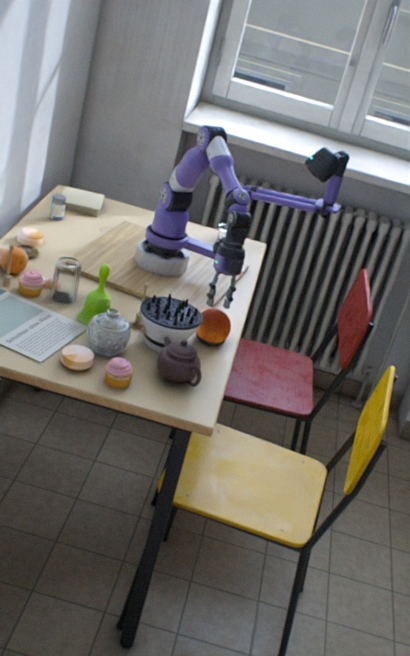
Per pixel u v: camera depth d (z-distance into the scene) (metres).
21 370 1.868
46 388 1.869
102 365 1.963
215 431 2.370
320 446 3.253
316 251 3.375
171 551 2.583
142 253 2.398
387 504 3.042
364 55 3.116
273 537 2.057
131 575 2.461
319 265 3.243
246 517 2.091
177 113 3.015
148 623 2.326
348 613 2.538
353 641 2.448
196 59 2.927
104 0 2.886
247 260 2.678
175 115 3.019
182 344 1.946
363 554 2.781
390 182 2.998
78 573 2.420
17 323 2.023
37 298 2.156
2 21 2.062
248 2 3.107
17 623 2.223
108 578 2.430
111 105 3.036
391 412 3.596
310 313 3.492
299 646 2.384
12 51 2.186
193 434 2.333
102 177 3.155
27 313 2.074
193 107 3.178
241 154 3.251
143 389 1.919
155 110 3.022
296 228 3.346
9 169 2.431
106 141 3.095
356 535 2.855
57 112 2.742
